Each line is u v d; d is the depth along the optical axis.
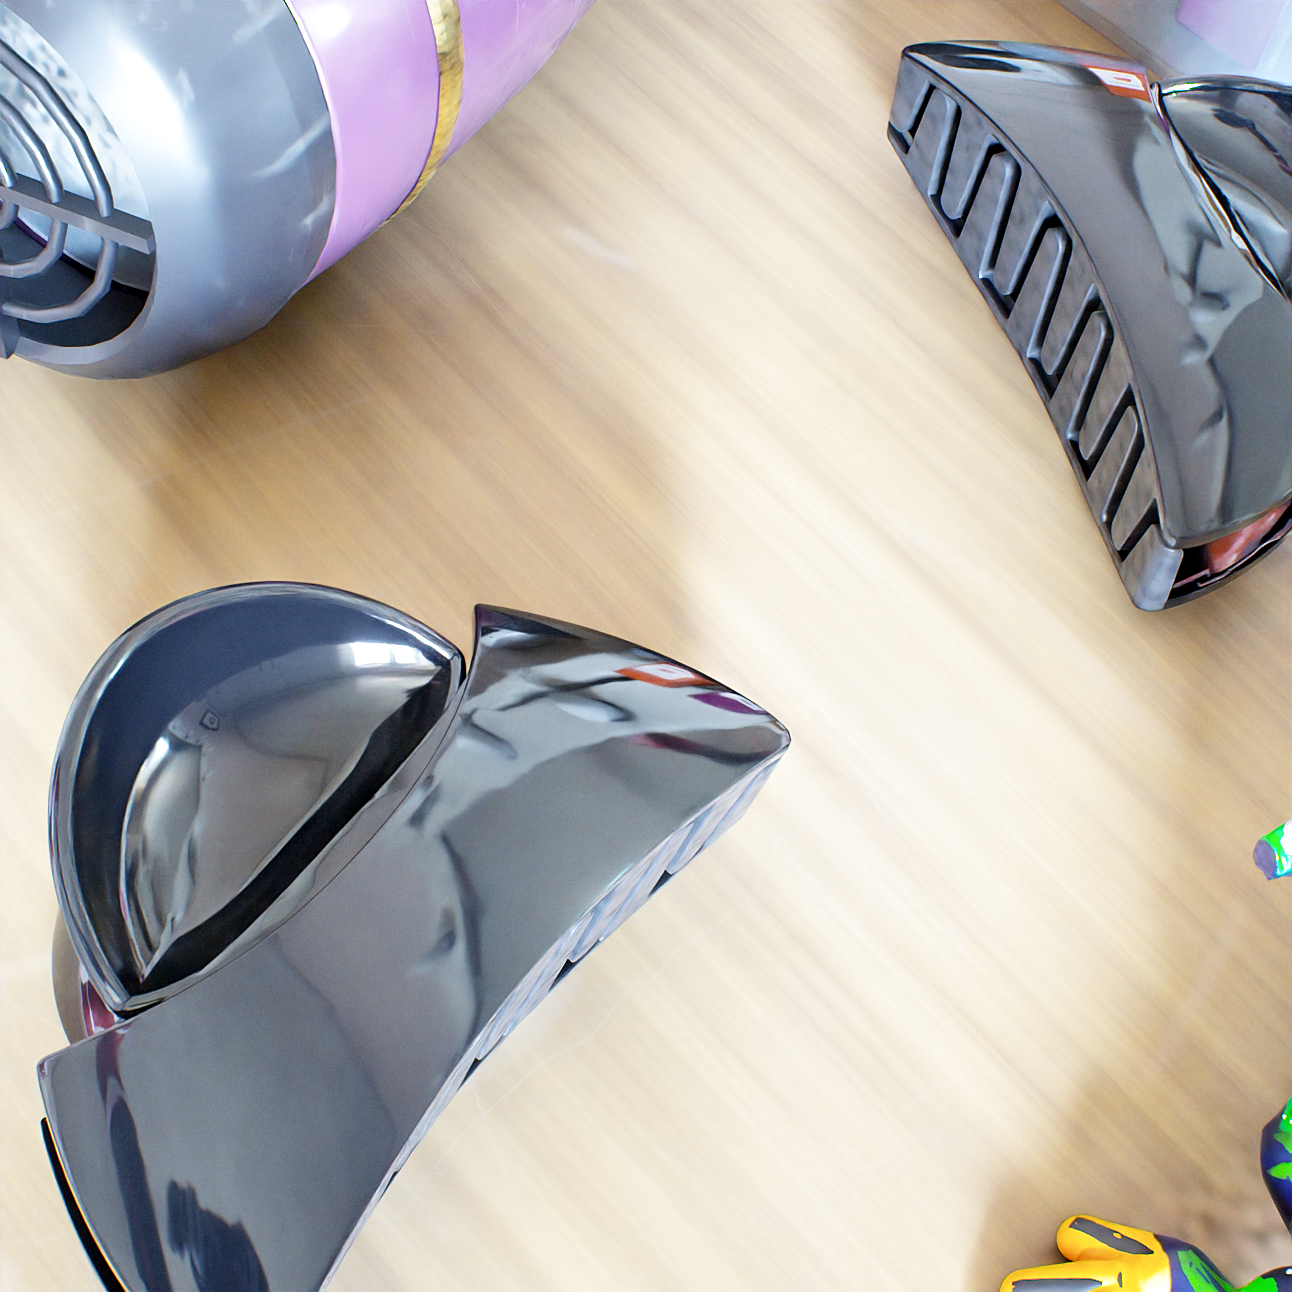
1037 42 0.334
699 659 0.250
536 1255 0.203
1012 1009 0.229
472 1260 0.202
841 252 0.295
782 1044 0.222
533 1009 0.218
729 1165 0.213
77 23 0.201
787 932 0.230
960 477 0.274
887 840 0.239
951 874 0.238
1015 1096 0.222
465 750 0.196
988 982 0.230
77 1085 0.175
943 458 0.275
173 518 0.249
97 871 0.185
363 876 0.187
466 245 0.284
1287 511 0.267
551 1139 0.211
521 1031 0.218
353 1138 0.176
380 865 0.188
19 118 0.213
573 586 0.253
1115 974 0.233
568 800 0.197
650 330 0.280
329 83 0.220
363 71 0.224
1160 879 0.242
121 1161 0.172
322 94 0.220
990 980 0.230
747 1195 0.211
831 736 0.246
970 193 0.288
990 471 0.275
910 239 0.299
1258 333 0.251
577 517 0.259
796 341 0.283
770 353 0.281
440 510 0.257
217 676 0.199
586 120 0.303
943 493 0.271
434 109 0.240
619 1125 0.213
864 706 0.250
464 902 0.188
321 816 0.198
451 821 0.192
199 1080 0.175
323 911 0.184
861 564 0.262
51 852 0.179
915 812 0.242
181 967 0.184
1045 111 0.272
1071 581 0.266
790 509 0.266
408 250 0.282
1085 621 0.263
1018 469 0.276
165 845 0.193
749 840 0.236
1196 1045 0.229
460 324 0.275
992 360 0.288
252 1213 0.172
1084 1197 0.216
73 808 0.181
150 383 0.261
